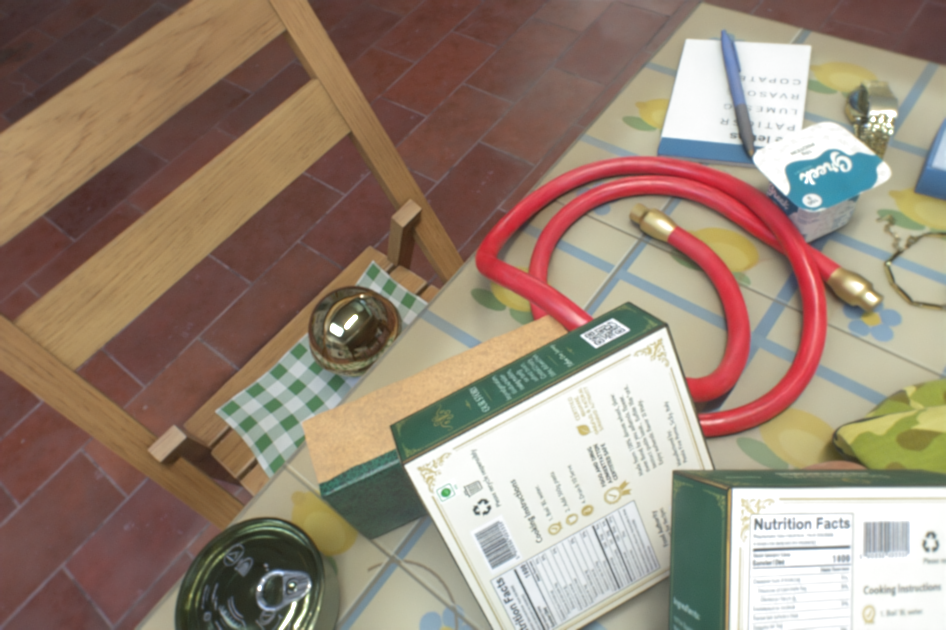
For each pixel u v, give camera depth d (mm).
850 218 459
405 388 352
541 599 319
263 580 352
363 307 720
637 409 302
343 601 377
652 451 311
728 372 383
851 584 247
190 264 667
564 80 1724
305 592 345
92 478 1317
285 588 348
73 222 1739
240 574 358
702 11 604
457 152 1645
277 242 1581
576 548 315
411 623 365
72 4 2372
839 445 358
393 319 744
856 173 413
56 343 608
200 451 771
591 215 498
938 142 452
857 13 1679
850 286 411
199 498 733
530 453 293
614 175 510
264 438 803
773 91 529
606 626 348
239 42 644
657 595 352
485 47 1852
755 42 571
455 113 1724
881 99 459
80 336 619
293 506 412
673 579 264
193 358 1436
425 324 469
